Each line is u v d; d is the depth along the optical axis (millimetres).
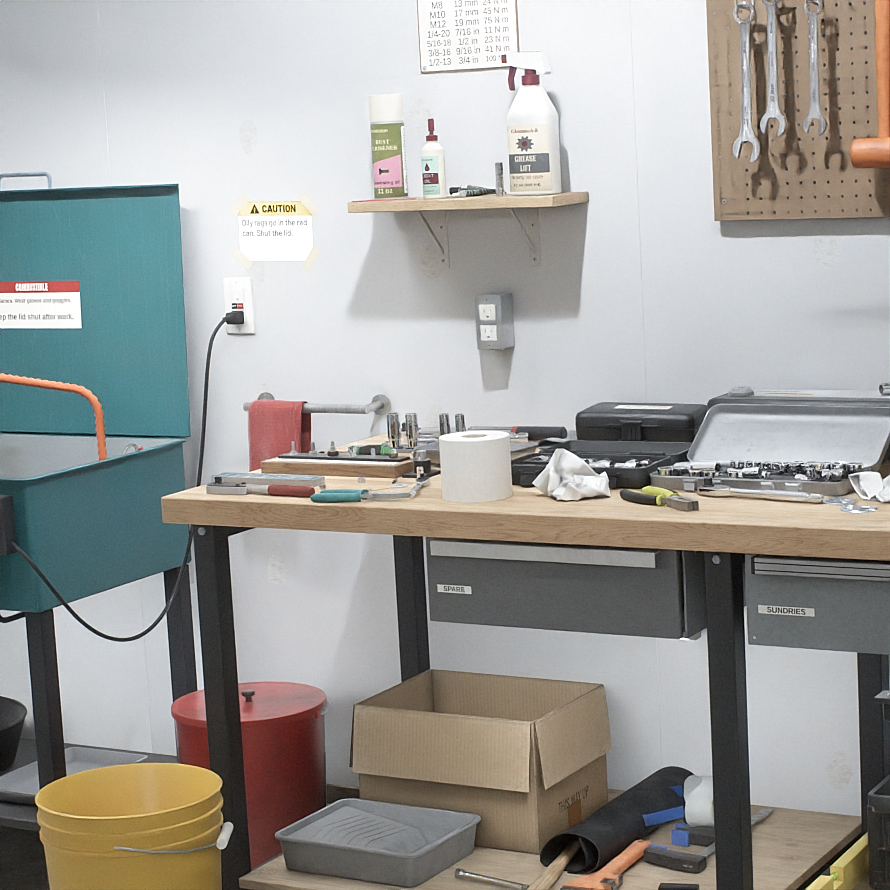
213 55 4636
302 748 4459
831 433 3771
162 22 4686
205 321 4745
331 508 3713
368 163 4492
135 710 4994
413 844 4073
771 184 4054
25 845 4942
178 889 3669
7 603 4374
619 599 3509
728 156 4087
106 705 5035
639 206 4216
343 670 4703
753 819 4104
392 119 4327
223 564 3924
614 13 4181
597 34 4204
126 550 4568
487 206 4204
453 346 4458
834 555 3290
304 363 4638
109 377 4815
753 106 4049
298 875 3978
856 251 4021
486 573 3620
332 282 4575
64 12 4806
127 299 4767
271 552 4749
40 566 4339
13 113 4916
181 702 4566
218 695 3943
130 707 5000
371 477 3966
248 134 4622
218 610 3917
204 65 4650
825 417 3808
